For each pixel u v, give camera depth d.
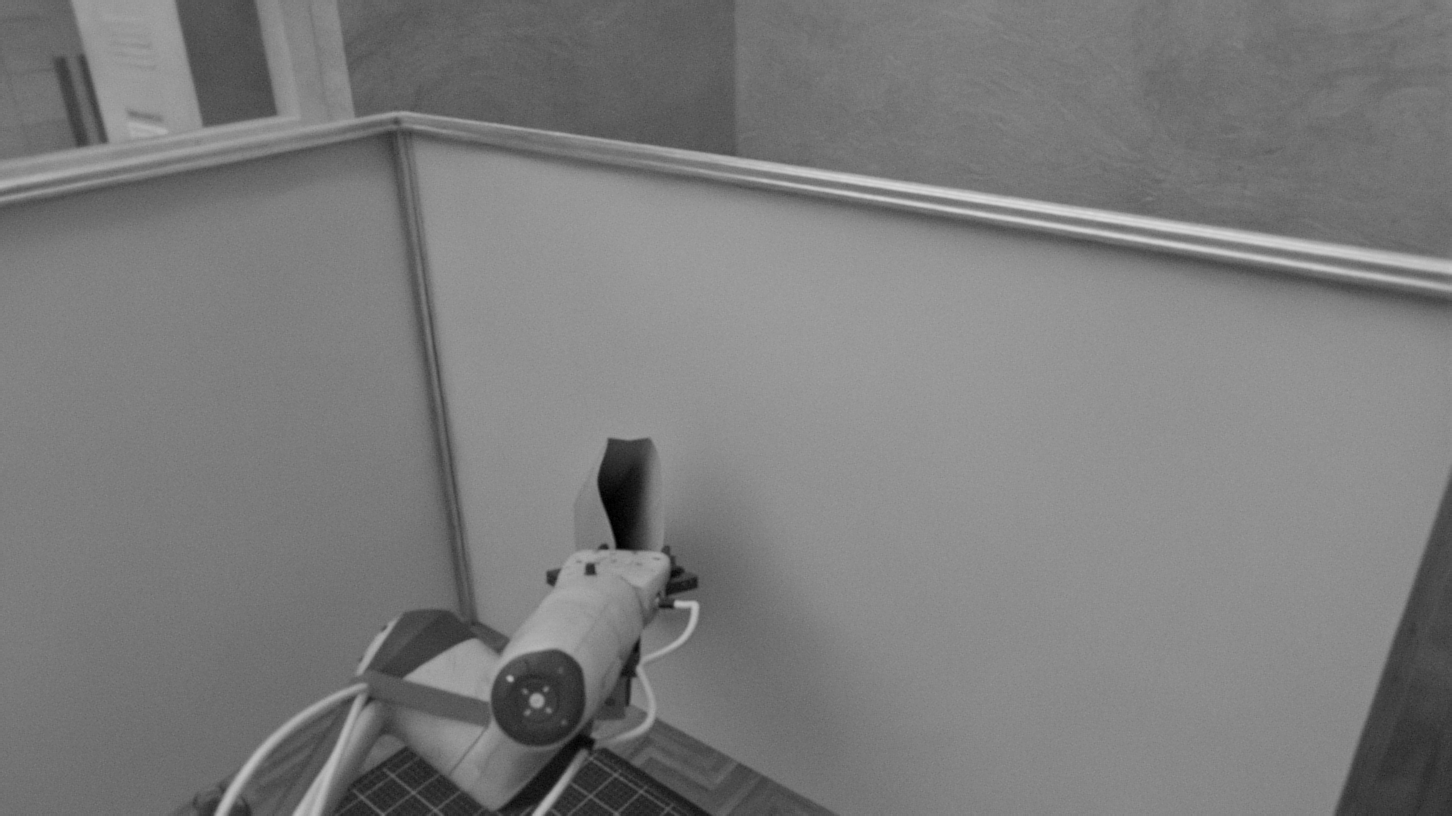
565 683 0.720
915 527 1.116
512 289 1.387
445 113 1.558
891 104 1.936
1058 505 0.999
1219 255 0.810
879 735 1.263
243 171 1.243
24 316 1.085
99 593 1.225
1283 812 0.968
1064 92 1.734
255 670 1.434
